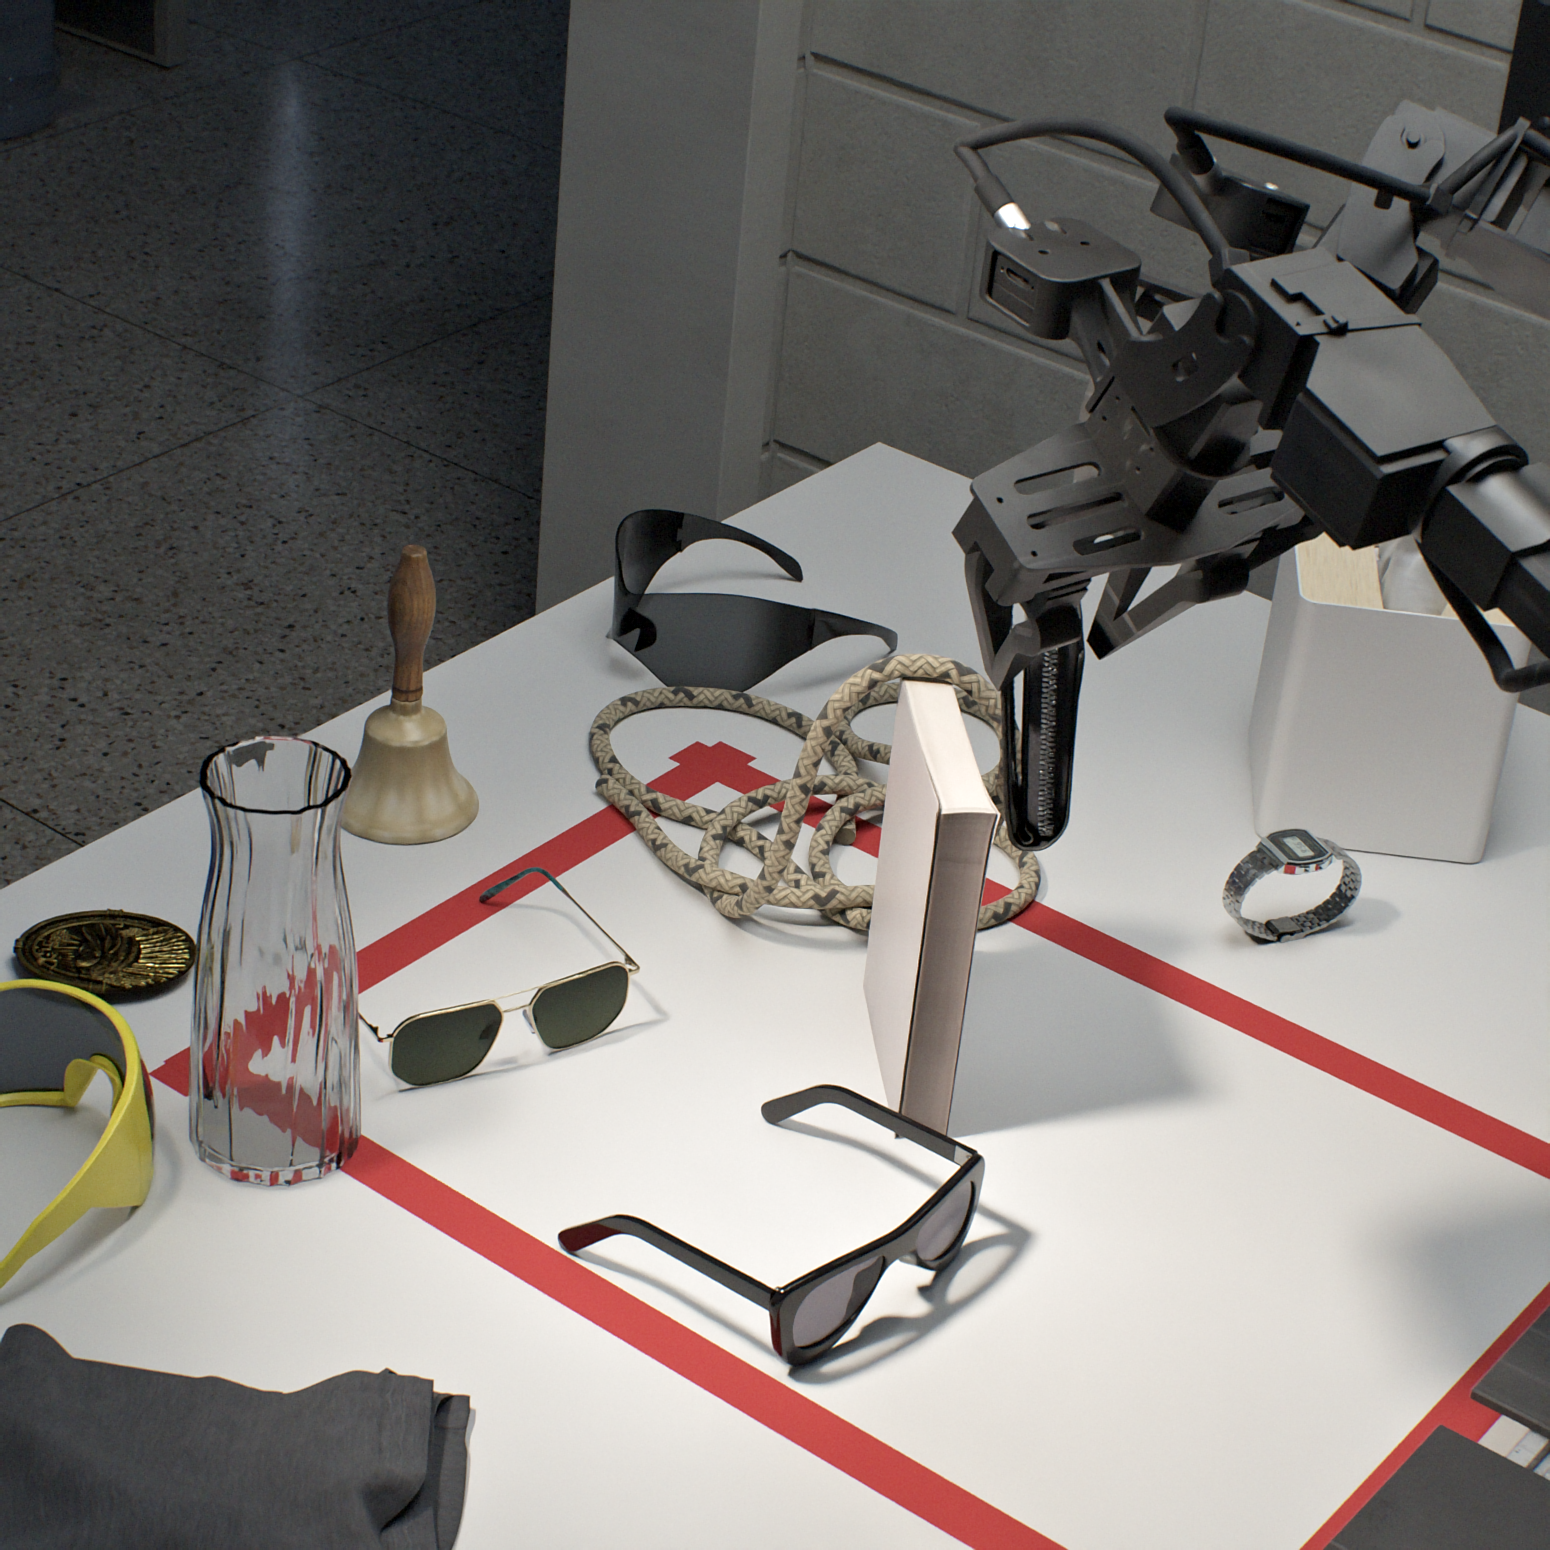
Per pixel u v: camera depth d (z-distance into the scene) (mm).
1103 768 1925
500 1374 1443
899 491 2210
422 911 1744
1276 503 1239
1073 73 2928
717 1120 1611
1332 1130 1643
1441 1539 1346
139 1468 1332
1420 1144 1638
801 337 3240
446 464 4133
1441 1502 1365
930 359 3152
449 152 5042
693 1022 1679
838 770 1887
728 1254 1526
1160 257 2947
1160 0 2844
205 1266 1488
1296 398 1082
